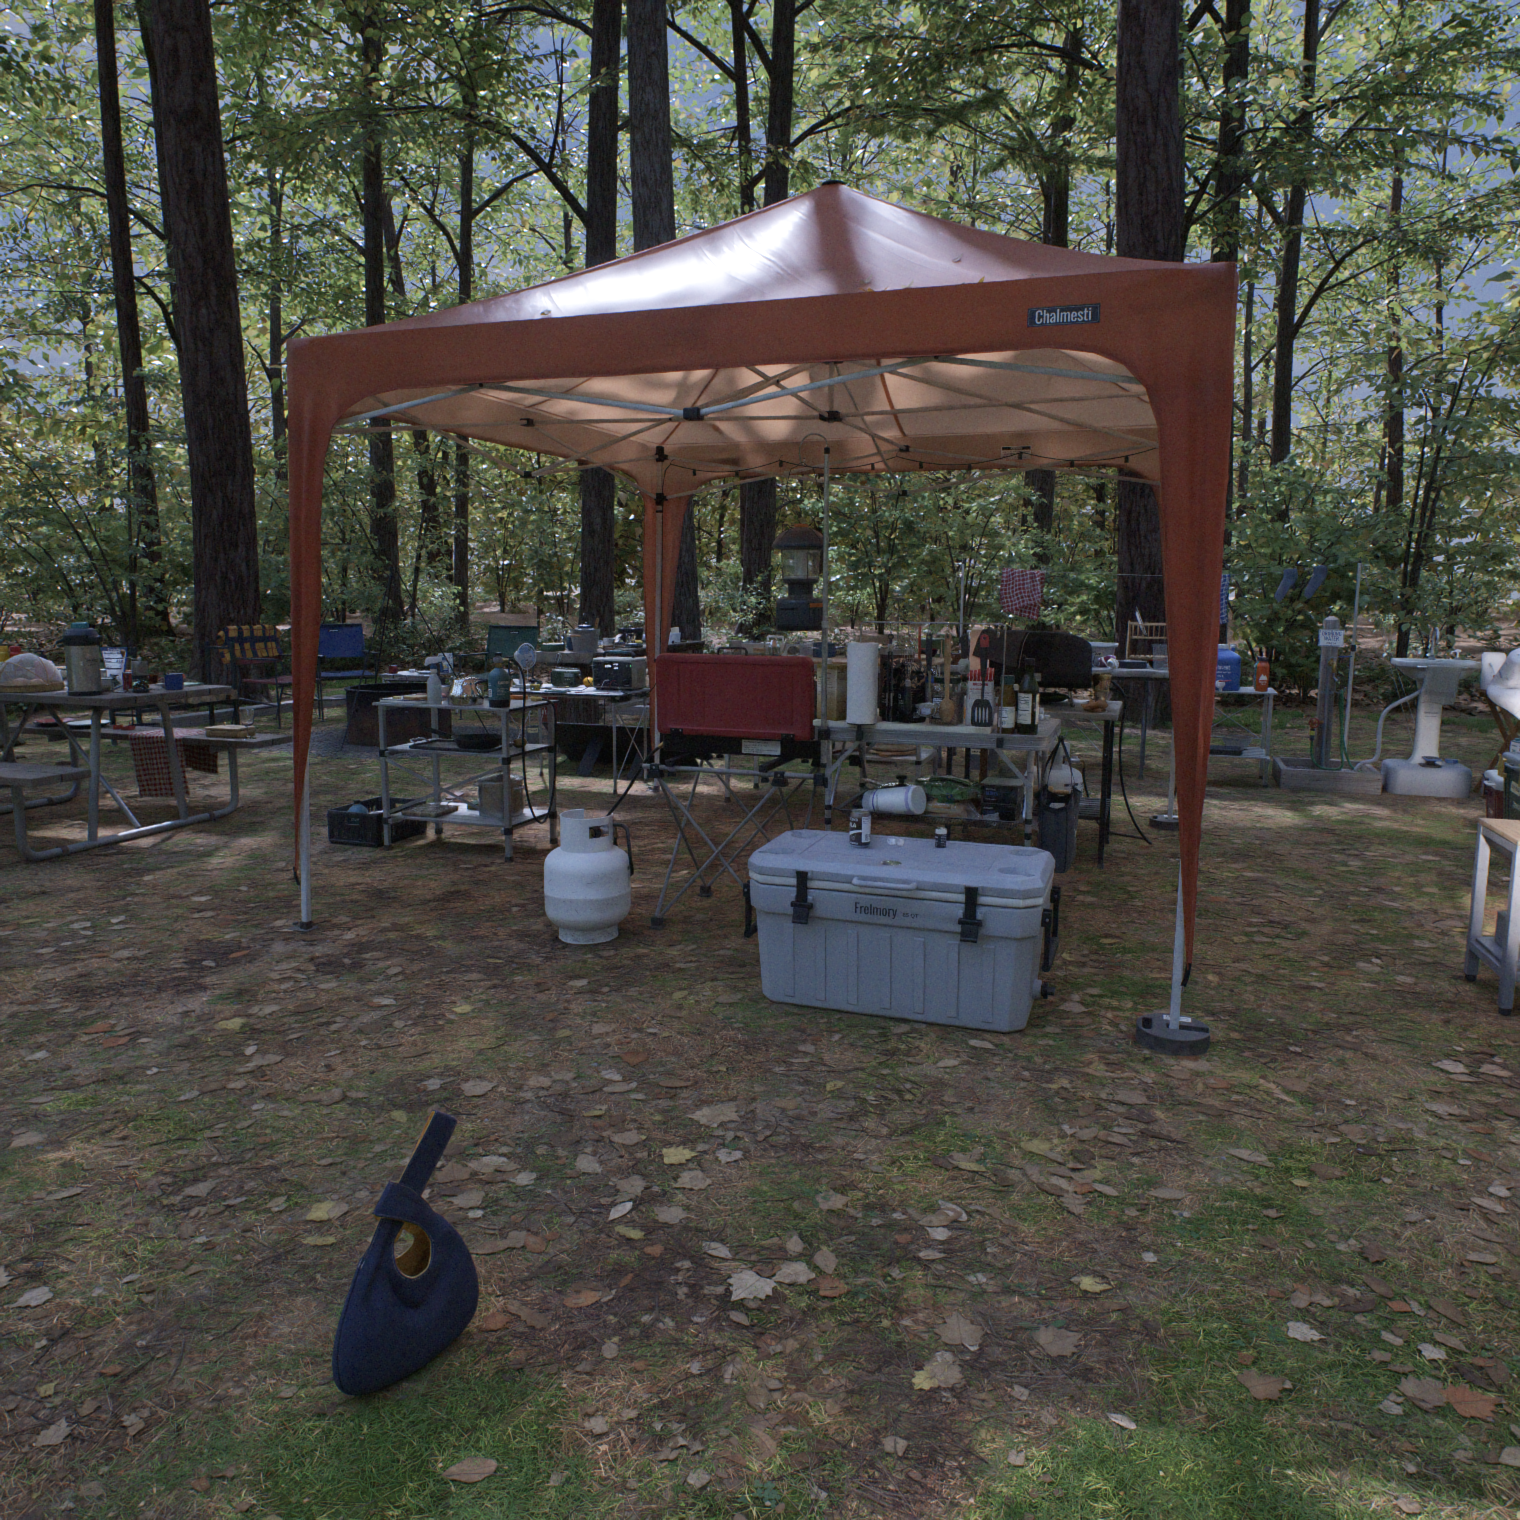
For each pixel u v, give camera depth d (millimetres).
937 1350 1868
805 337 3214
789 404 5909
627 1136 2590
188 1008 3356
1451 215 19577
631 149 11268
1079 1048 3102
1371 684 13459
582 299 4024
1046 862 3303
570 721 8464
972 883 3133
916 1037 3168
